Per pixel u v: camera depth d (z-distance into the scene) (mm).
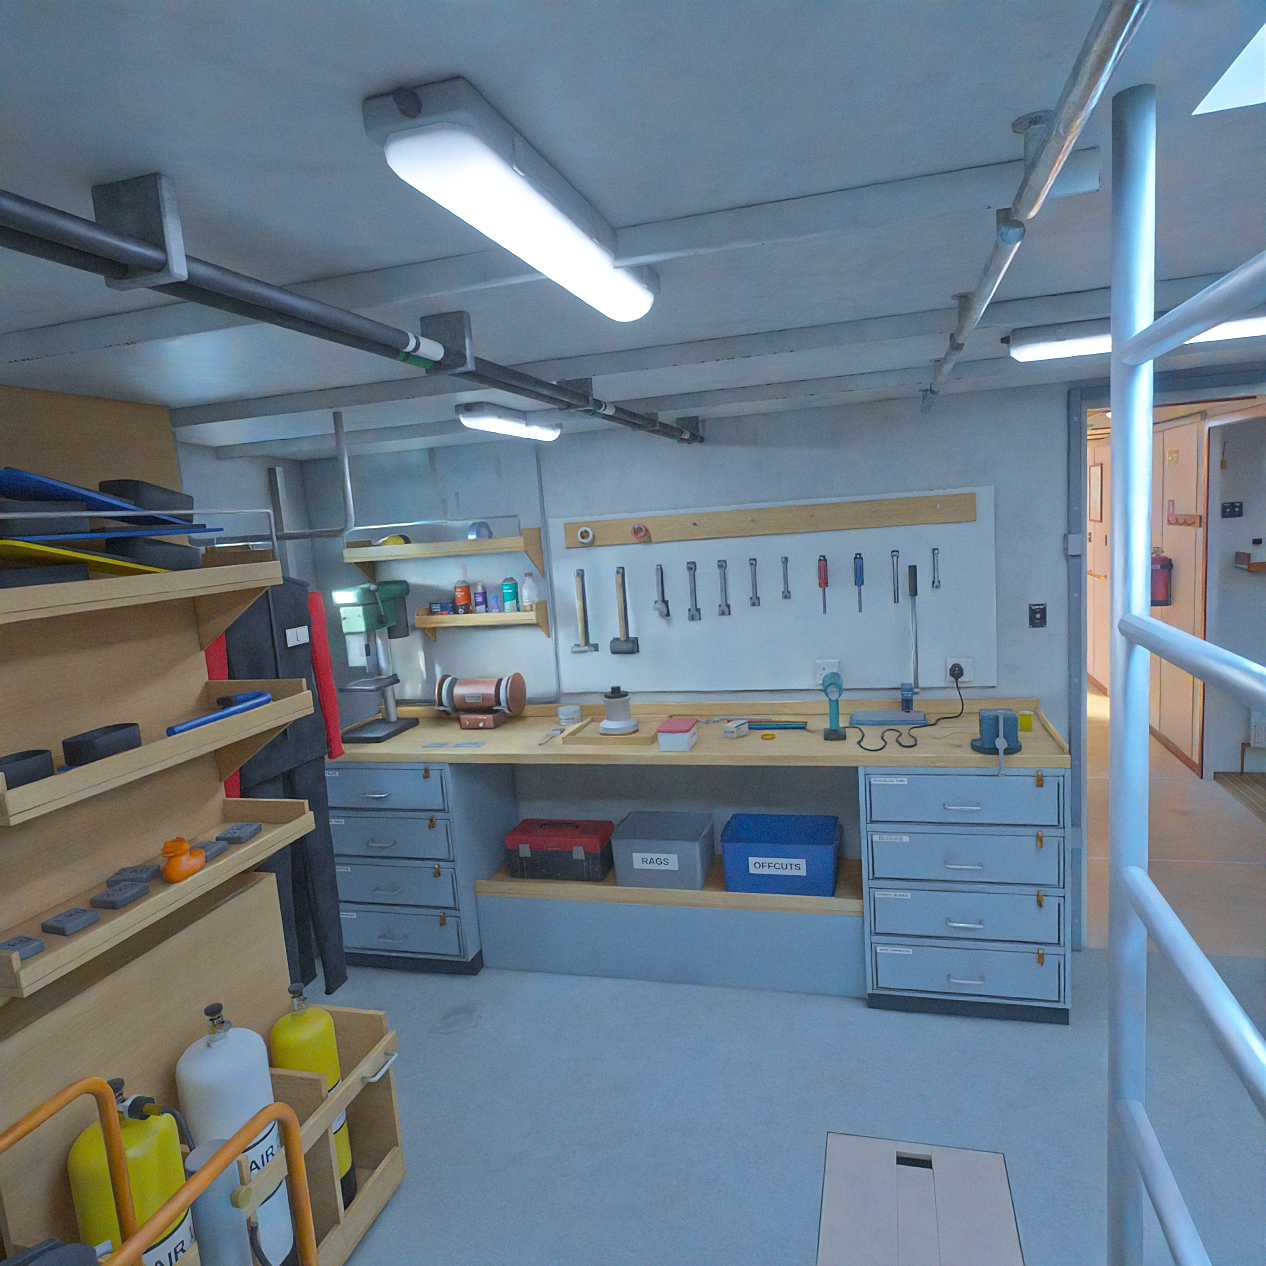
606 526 3417
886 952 2837
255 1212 1741
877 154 886
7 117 685
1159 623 768
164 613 2068
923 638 3174
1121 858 882
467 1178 2293
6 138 719
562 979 3256
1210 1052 2575
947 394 3042
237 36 599
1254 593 4806
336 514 3773
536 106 731
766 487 3260
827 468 3190
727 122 788
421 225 994
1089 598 7449
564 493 3478
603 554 3453
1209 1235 1956
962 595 3115
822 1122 2403
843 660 3264
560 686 3615
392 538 3541
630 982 3200
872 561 3180
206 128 727
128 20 572
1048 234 1212
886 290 1468
